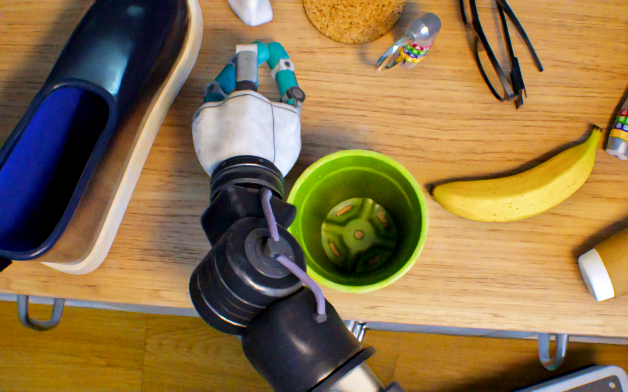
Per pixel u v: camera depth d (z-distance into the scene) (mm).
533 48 947
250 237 753
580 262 903
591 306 929
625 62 961
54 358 1760
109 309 1665
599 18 969
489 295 937
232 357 1741
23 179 897
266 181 804
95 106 964
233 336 1746
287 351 734
